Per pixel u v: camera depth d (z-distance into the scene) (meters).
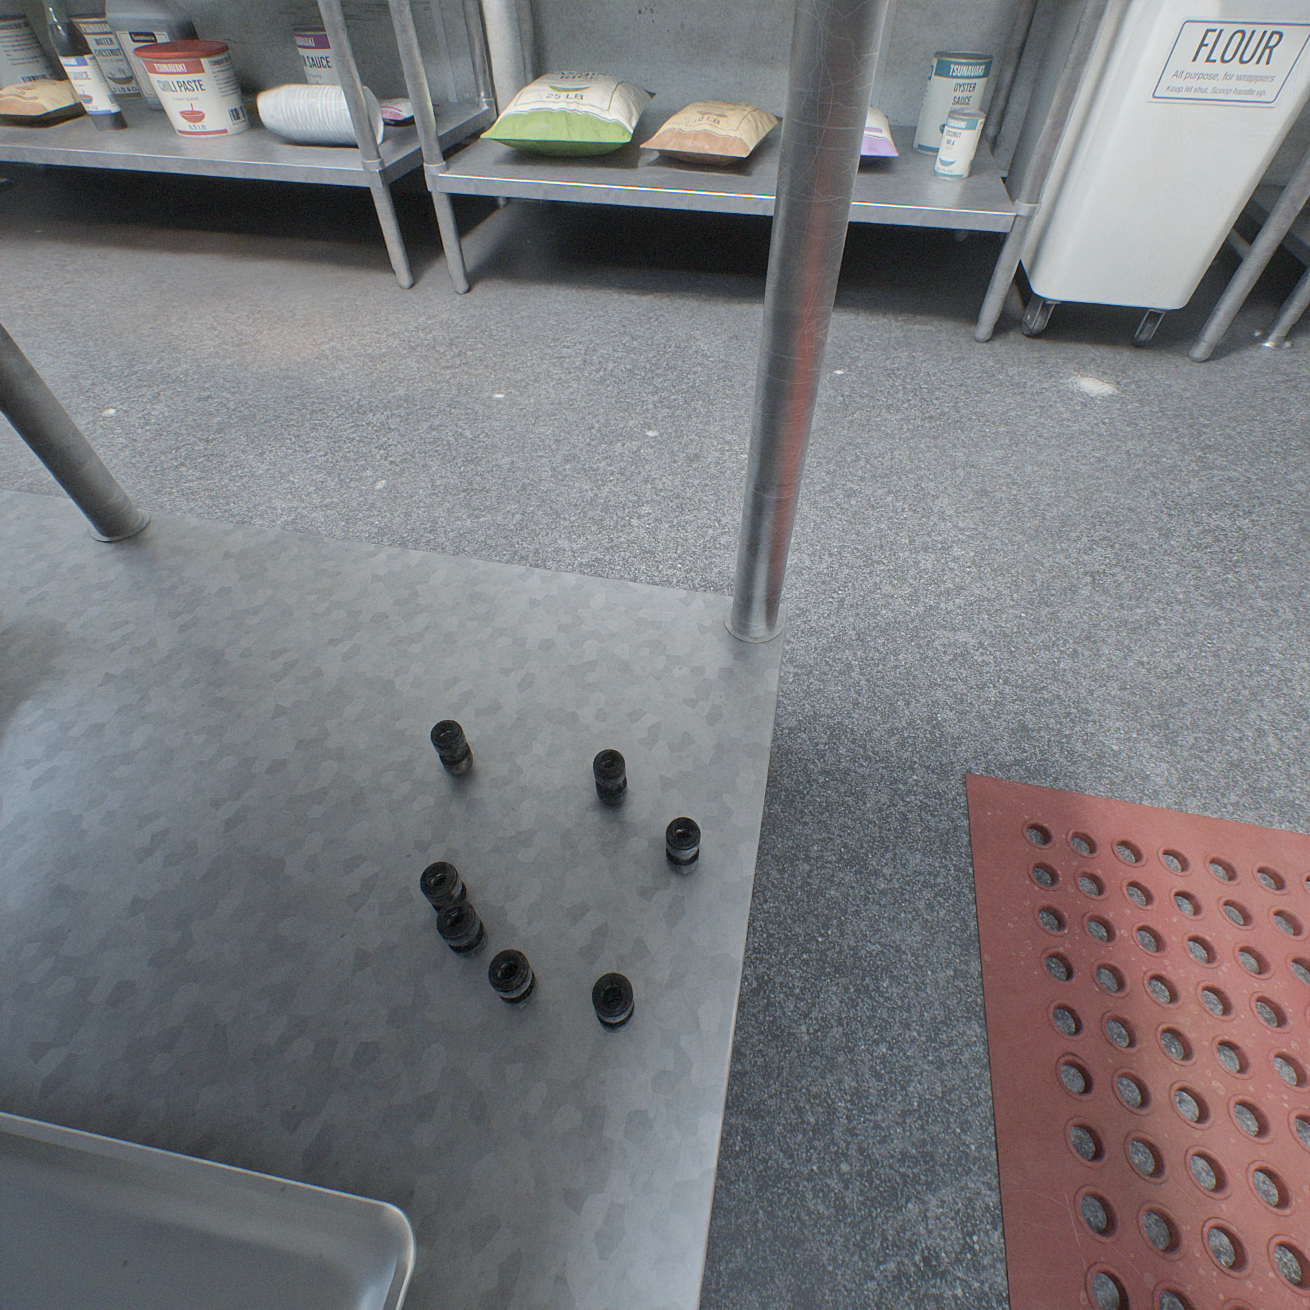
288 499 1.127
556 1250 0.333
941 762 0.794
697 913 0.442
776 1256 0.507
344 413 1.310
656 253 1.886
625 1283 0.325
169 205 2.148
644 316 1.610
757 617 0.583
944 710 0.844
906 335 1.548
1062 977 0.638
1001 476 1.179
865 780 0.777
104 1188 0.344
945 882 0.698
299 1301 0.320
